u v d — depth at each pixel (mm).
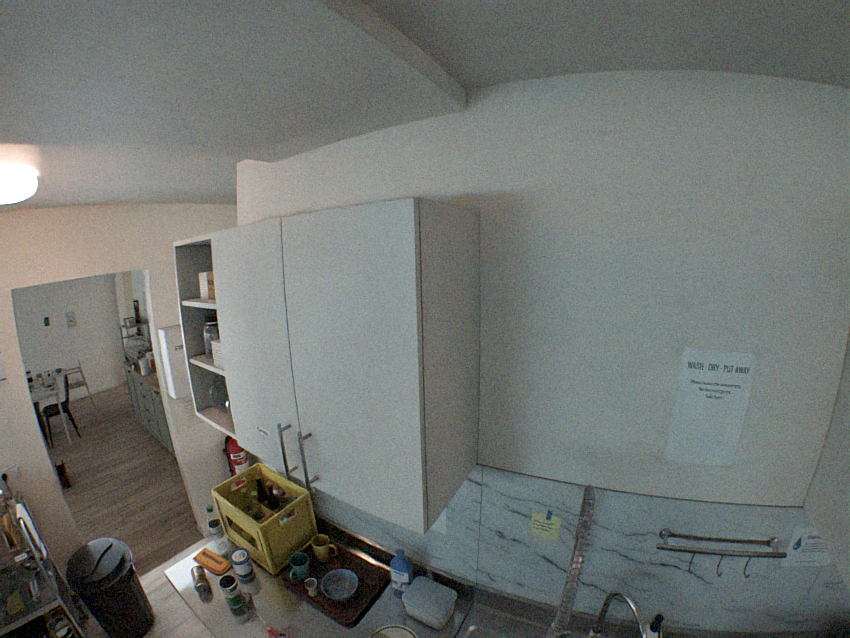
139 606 1376
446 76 774
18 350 1196
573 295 844
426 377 711
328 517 1487
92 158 896
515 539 1024
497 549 1063
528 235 875
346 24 470
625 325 789
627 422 817
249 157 1169
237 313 974
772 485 617
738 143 575
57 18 231
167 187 1605
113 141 708
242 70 559
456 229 798
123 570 1331
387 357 715
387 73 662
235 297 967
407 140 996
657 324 749
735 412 666
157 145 839
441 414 787
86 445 3295
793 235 540
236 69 550
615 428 835
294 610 1070
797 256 542
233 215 2561
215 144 957
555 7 486
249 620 989
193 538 2298
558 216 829
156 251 2015
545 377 912
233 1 357
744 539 655
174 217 2109
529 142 829
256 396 994
